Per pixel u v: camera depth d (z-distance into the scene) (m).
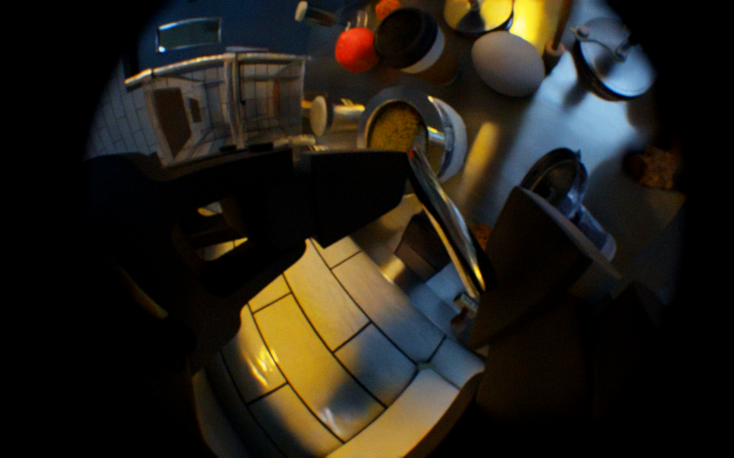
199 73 0.305
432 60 0.089
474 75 0.118
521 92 0.076
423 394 0.147
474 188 0.181
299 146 0.434
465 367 0.193
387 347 0.220
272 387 0.108
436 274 0.278
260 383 0.104
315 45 0.279
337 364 0.177
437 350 0.224
